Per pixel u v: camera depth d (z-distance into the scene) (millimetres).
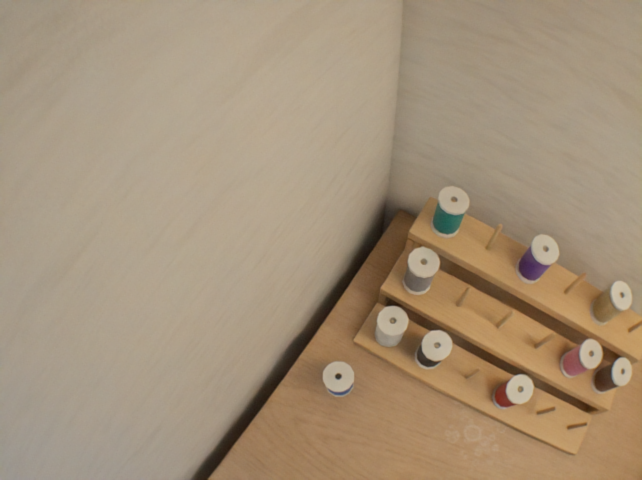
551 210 321
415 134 362
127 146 123
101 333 148
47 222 103
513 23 213
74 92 92
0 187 80
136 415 199
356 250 463
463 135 326
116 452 191
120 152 121
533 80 238
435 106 320
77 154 104
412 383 359
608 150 233
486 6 215
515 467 299
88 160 109
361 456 325
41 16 67
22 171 86
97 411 162
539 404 321
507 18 213
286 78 187
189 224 176
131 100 114
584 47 189
